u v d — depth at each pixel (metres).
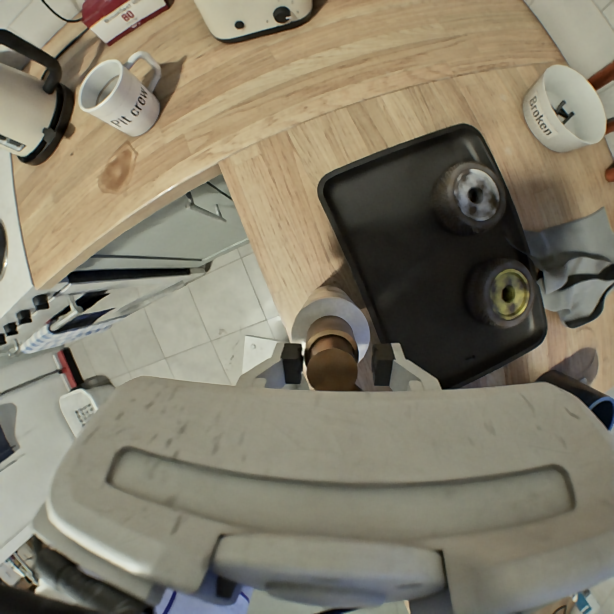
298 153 0.297
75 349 1.508
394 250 0.297
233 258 1.259
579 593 0.235
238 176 0.311
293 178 0.303
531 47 0.214
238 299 1.284
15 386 1.082
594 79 0.165
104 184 0.339
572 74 0.175
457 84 0.251
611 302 0.252
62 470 0.061
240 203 0.316
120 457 0.071
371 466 0.064
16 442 0.955
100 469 0.064
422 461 0.062
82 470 0.062
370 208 0.294
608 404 0.192
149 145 0.321
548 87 0.216
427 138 0.254
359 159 0.270
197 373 1.376
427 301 0.299
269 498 0.060
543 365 0.285
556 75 0.190
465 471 0.056
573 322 0.262
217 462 0.069
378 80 0.267
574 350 0.274
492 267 0.243
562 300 0.239
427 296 0.298
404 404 0.083
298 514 0.055
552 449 0.053
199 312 1.323
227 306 1.297
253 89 0.291
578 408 0.059
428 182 0.279
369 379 0.324
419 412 0.078
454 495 0.053
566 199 0.248
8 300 0.410
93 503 0.052
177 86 0.303
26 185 0.367
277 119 0.294
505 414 0.069
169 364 1.396
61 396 1.284
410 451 0.066
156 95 0.308
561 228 0.254
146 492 0.061
